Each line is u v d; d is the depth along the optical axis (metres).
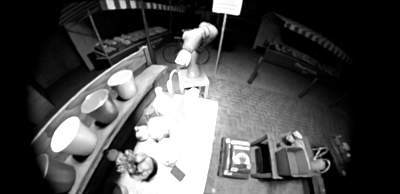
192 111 0.804
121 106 0.398
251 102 2.068
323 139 1.208
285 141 0.842
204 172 0.482
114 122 0.334
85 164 0.194
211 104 0.866
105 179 0.371
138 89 0.489
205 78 1.443
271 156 0.783
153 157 0.510
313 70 3.309
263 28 4.622
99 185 0.319
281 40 4.658
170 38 5.556
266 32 4.727
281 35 4.431
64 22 1.316
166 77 2.665
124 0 1.320
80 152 0.184
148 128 0.487
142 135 0.540
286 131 1.493
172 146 0.446
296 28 2.084
